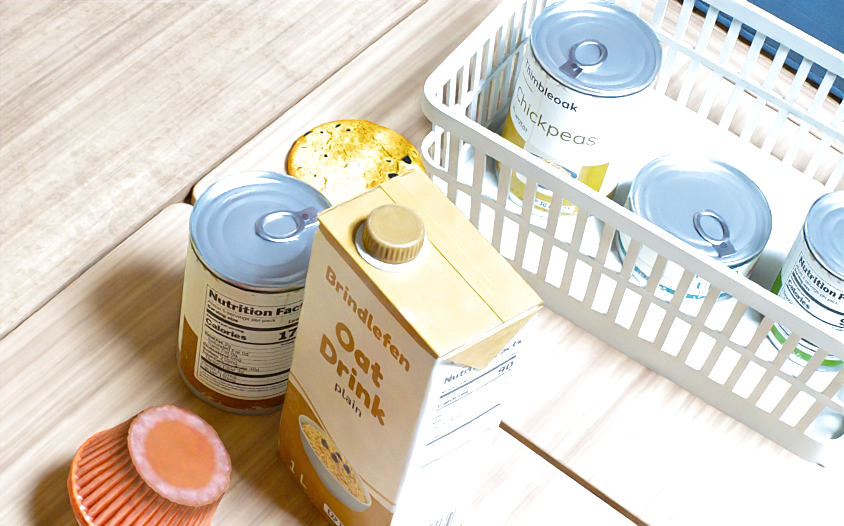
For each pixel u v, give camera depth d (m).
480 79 1.150
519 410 0.995
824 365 1.037
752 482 0.989
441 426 0.822
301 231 0.908
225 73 1.118
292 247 0.903
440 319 0.780
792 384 0.964
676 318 1.049
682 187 1.067
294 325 0.912
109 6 1.139
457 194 1.021
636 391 1.016
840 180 1.147
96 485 0.856
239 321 0.902
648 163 1.069
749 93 1.186
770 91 1.095
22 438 0.932
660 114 1.148
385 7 1.178
